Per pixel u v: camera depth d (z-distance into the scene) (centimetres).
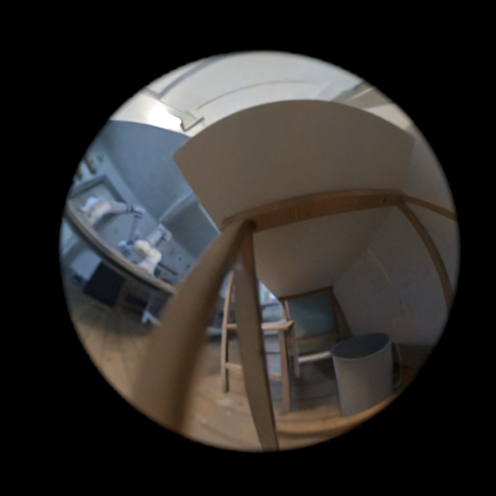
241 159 12.1
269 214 17.2
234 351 81.4
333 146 8.6
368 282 36.6
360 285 44.4
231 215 21.4
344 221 22.5
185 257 295.2
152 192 130.1
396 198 8.7
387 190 10.1
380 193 10.3
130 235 57.3
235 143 9.7
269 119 6.6
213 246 10.5
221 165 12.5
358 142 5.9
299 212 16.8
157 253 73.0
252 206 19.9
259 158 12.2
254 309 12.2
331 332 60.5
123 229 90.3
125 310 61.3
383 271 24.6
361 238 28.2
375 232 25.0
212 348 80.0
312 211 16.5
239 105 13.8
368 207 13.6
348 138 6.2
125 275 64.5
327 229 25.3
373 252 31.9
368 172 9.9
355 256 39.7
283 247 31.3
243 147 10.5
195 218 217.9
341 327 64.5
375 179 10.4
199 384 16.9
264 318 253.9
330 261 41.1
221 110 14.2
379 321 22.0
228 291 60.0
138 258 67.6
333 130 6.1
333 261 41.4
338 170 12.1
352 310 51.2
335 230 25.5
